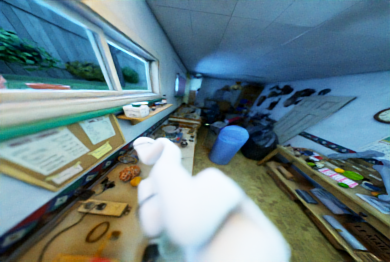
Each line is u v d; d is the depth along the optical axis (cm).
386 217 65.2
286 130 187.7
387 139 96.9
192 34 87.3
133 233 37.2
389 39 63.1
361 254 74.1
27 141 26.6
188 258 15.3
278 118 227.4
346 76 134.6
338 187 85.0
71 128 35.8
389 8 45.0
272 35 74.3
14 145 24.7
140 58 77.0
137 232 37.6
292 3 48.6
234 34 79.2
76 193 43.7
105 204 41.5
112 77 54.7
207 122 335.1
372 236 81.3
